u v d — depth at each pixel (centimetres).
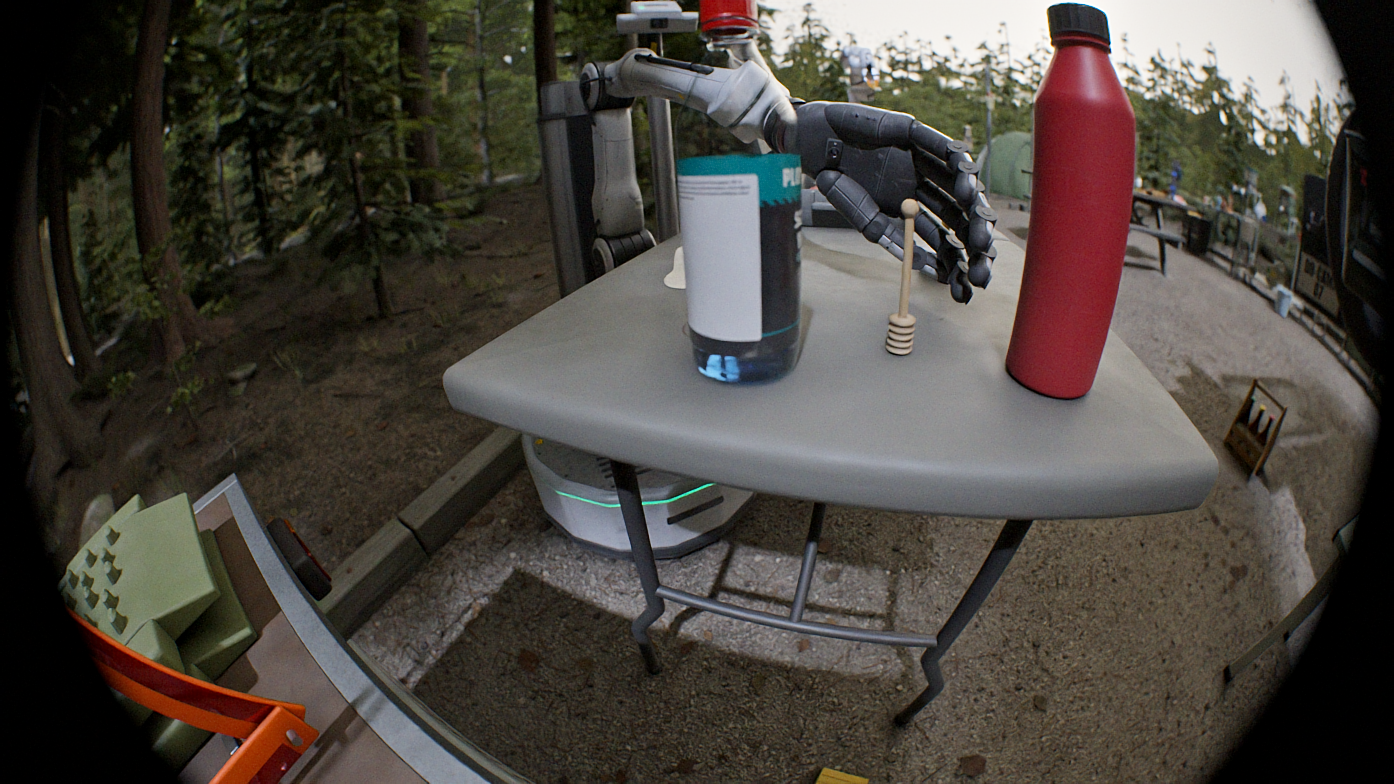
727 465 23.4
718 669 67.4
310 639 17.4
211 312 129.5
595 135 79.2
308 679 14.2
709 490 87.9
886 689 57.1
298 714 9.6
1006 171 681.1
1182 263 290.5
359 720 13.1
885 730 48.8
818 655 67.7
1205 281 231.5
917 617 70.5
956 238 35.5
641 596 85.4
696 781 44.6
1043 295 21.2
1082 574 64.4
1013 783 27.4
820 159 40.3
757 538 99.8
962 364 27.5
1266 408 69.2
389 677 21.9
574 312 42.4
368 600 70.2
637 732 54.4
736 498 96.3
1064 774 22.7
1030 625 58.9
